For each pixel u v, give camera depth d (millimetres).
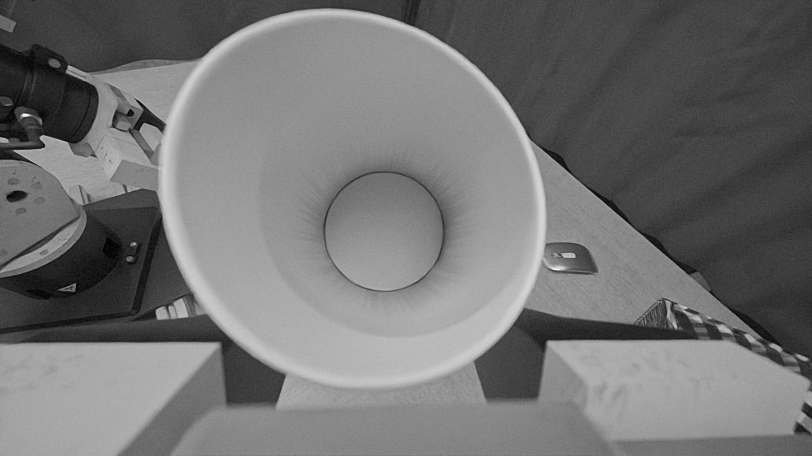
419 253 155
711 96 450
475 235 108
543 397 54
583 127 633
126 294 316
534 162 61
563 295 480
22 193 241
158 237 372
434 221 157
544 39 621
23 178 232
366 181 155
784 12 368
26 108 208
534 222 60
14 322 285
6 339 288
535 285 480
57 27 492
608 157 592
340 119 86
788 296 475
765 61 398
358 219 153
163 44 594
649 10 465
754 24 388
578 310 470
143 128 274
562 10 572
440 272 133
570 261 494
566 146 680
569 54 586
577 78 583
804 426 375
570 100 608
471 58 779
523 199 68
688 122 484
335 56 55
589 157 627
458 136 91
